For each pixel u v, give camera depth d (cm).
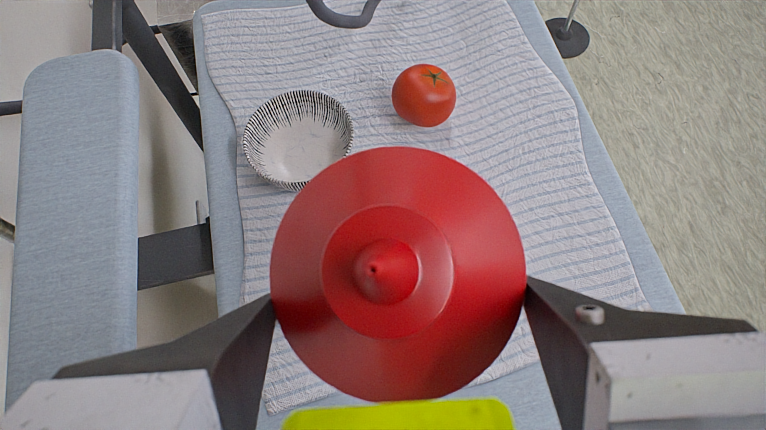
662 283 45.4
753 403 9.7
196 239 56.3
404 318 12.9
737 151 154.6
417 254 13.1
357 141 53.0
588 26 177.8
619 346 10.4
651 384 9.5
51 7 68.3
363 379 14.8
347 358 14.5
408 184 14.7
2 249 48.8
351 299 13.1
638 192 150.3
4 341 46.4
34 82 44.6
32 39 62.0
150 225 85.0
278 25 60.2
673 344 10.3
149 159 91.0
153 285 54.6
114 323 35.3
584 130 52.4
